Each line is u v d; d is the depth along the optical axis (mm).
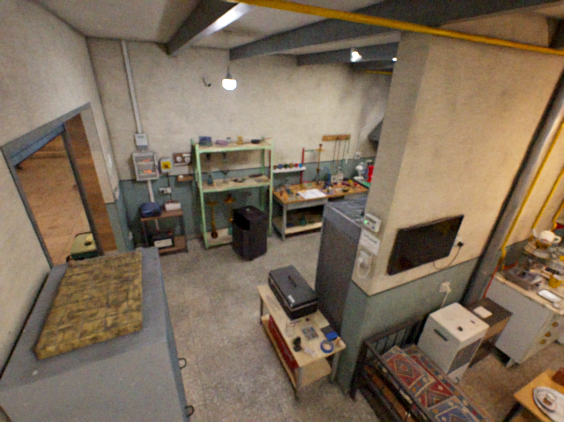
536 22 1510
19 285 981
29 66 1398
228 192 4711
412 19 1255
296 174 5163
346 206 2326
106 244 3388
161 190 4168
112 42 3240
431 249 1918
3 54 1148
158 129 3838
